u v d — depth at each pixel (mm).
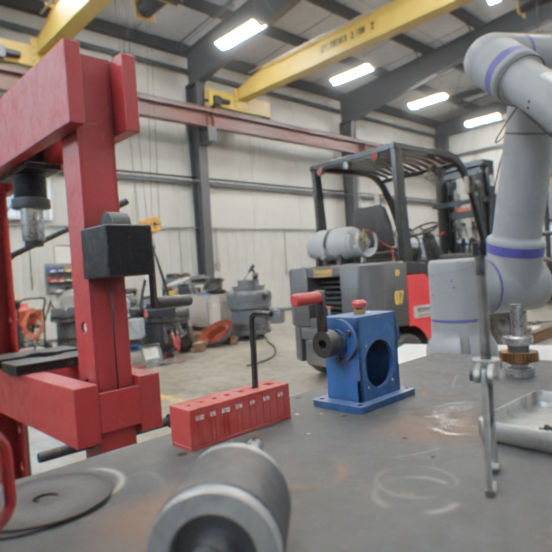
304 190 15739
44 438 3782
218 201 13658
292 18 12287
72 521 456
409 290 4678
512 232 1441
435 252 5991
